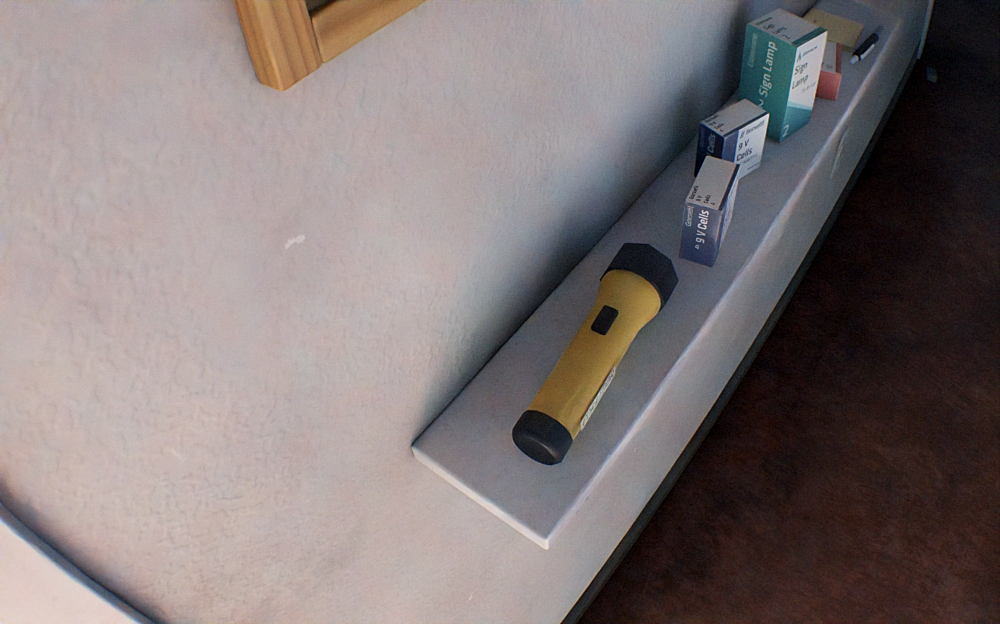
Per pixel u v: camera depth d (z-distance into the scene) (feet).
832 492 4.709
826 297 5.855
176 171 0.811
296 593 1.459
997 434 4.797
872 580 4.244
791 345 5.567
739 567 4.444
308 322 1.141
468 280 1.497
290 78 0.829
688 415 4.271
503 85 1.294
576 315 1.798
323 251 1.099
